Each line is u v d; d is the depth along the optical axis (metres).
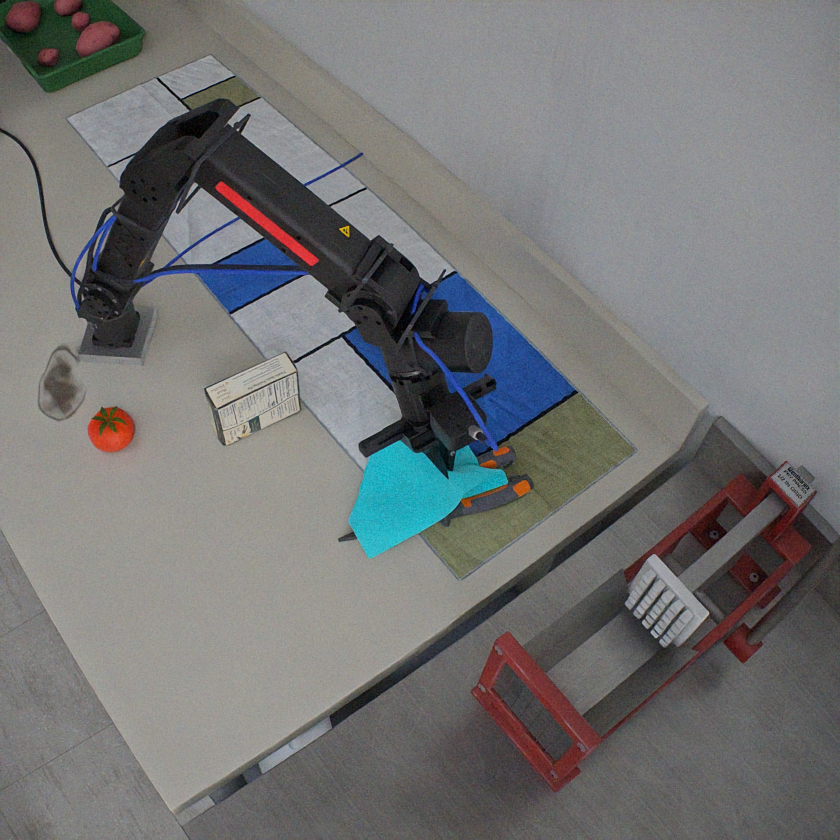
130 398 1.198
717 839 0.872
